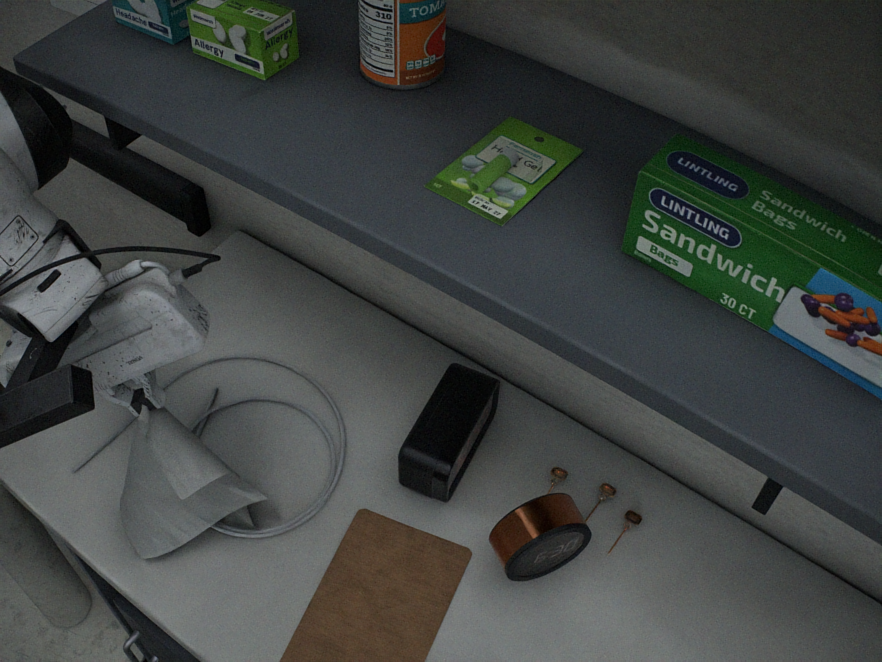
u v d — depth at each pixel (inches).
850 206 26.46
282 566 38.69
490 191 24.98
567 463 42.05
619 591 38.32
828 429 21.25
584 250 24.54
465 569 38.83
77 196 62.52
